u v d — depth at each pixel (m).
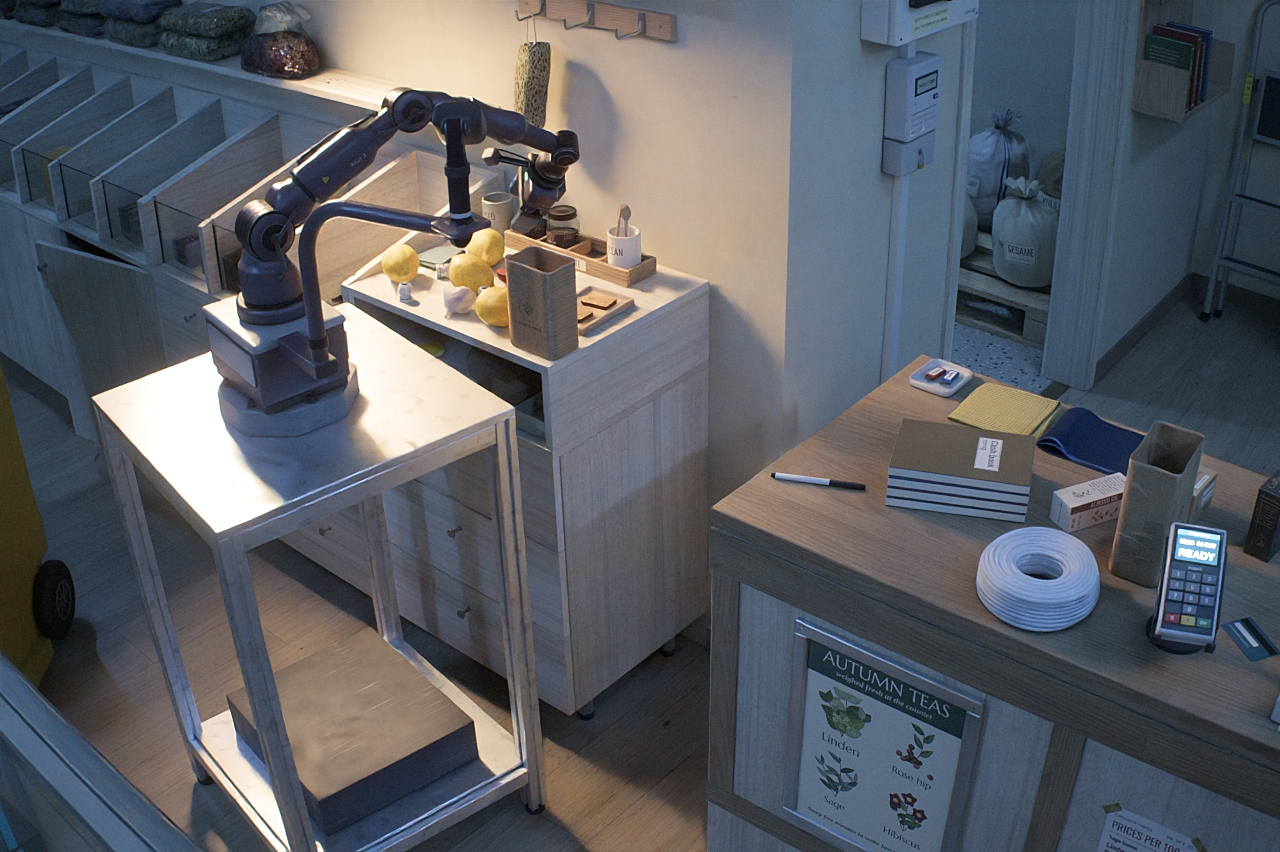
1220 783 1.623
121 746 2.861
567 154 2.342
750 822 2.301
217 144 3.639
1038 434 2.204
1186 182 4.496
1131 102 3.824
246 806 2.538
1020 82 5.007
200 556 3.503
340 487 2.086
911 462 2.021
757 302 2.672
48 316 3.894
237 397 2.217
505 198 2.932
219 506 2.019
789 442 2.806
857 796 2.095
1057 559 1.832
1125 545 1.843
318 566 3.470
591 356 2.510
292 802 2.262
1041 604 1.751
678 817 2.714
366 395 2.310
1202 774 1.638
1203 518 1.989
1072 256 4.045
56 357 3.970
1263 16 4.224
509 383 2.727
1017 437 2.077
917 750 1.967
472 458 2.682
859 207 2.735
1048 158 4.722
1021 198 4.463
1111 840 1.787
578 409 2.529
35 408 4.203
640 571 2.863
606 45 2.656
